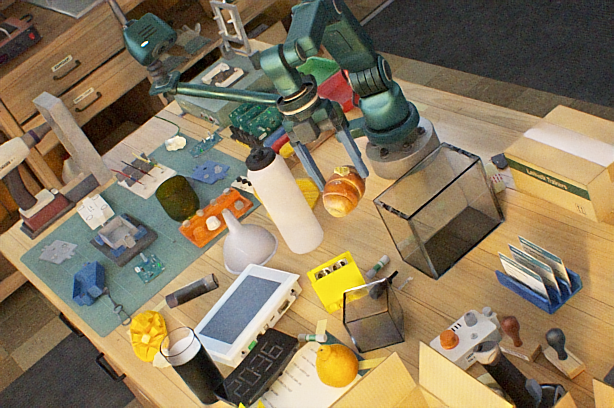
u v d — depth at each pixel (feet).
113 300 6.641
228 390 5.333
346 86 7.542
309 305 5.763
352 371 5.040
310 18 5.093
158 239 7.007
